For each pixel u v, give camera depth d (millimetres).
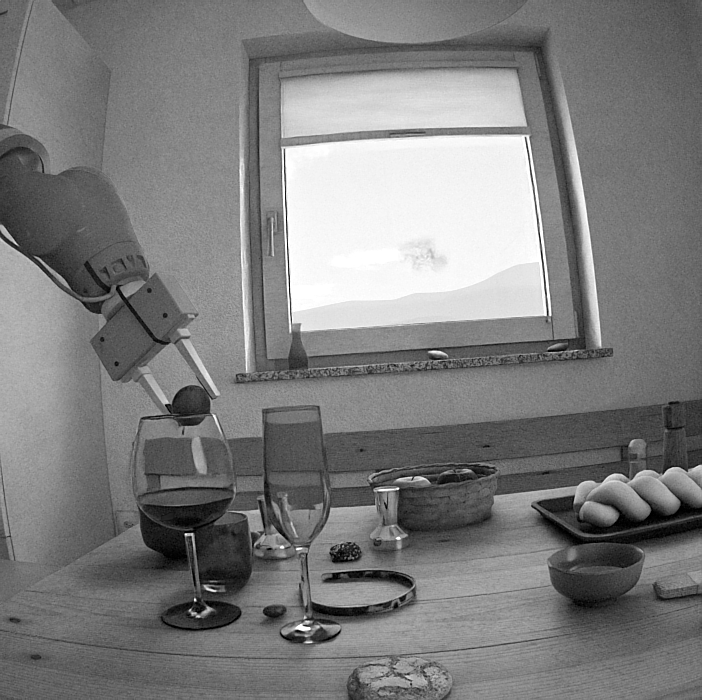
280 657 467
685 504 772
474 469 1043
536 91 1789
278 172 1791
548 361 1609
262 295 1795
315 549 825
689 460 1579
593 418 1591
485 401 1635
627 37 1678
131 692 384
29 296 1263
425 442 1598
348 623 543
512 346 1775
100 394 1644
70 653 443
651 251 1645
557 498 924
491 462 1627
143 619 547
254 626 540
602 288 1643
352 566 734
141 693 385
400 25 919
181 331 661
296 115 1791
